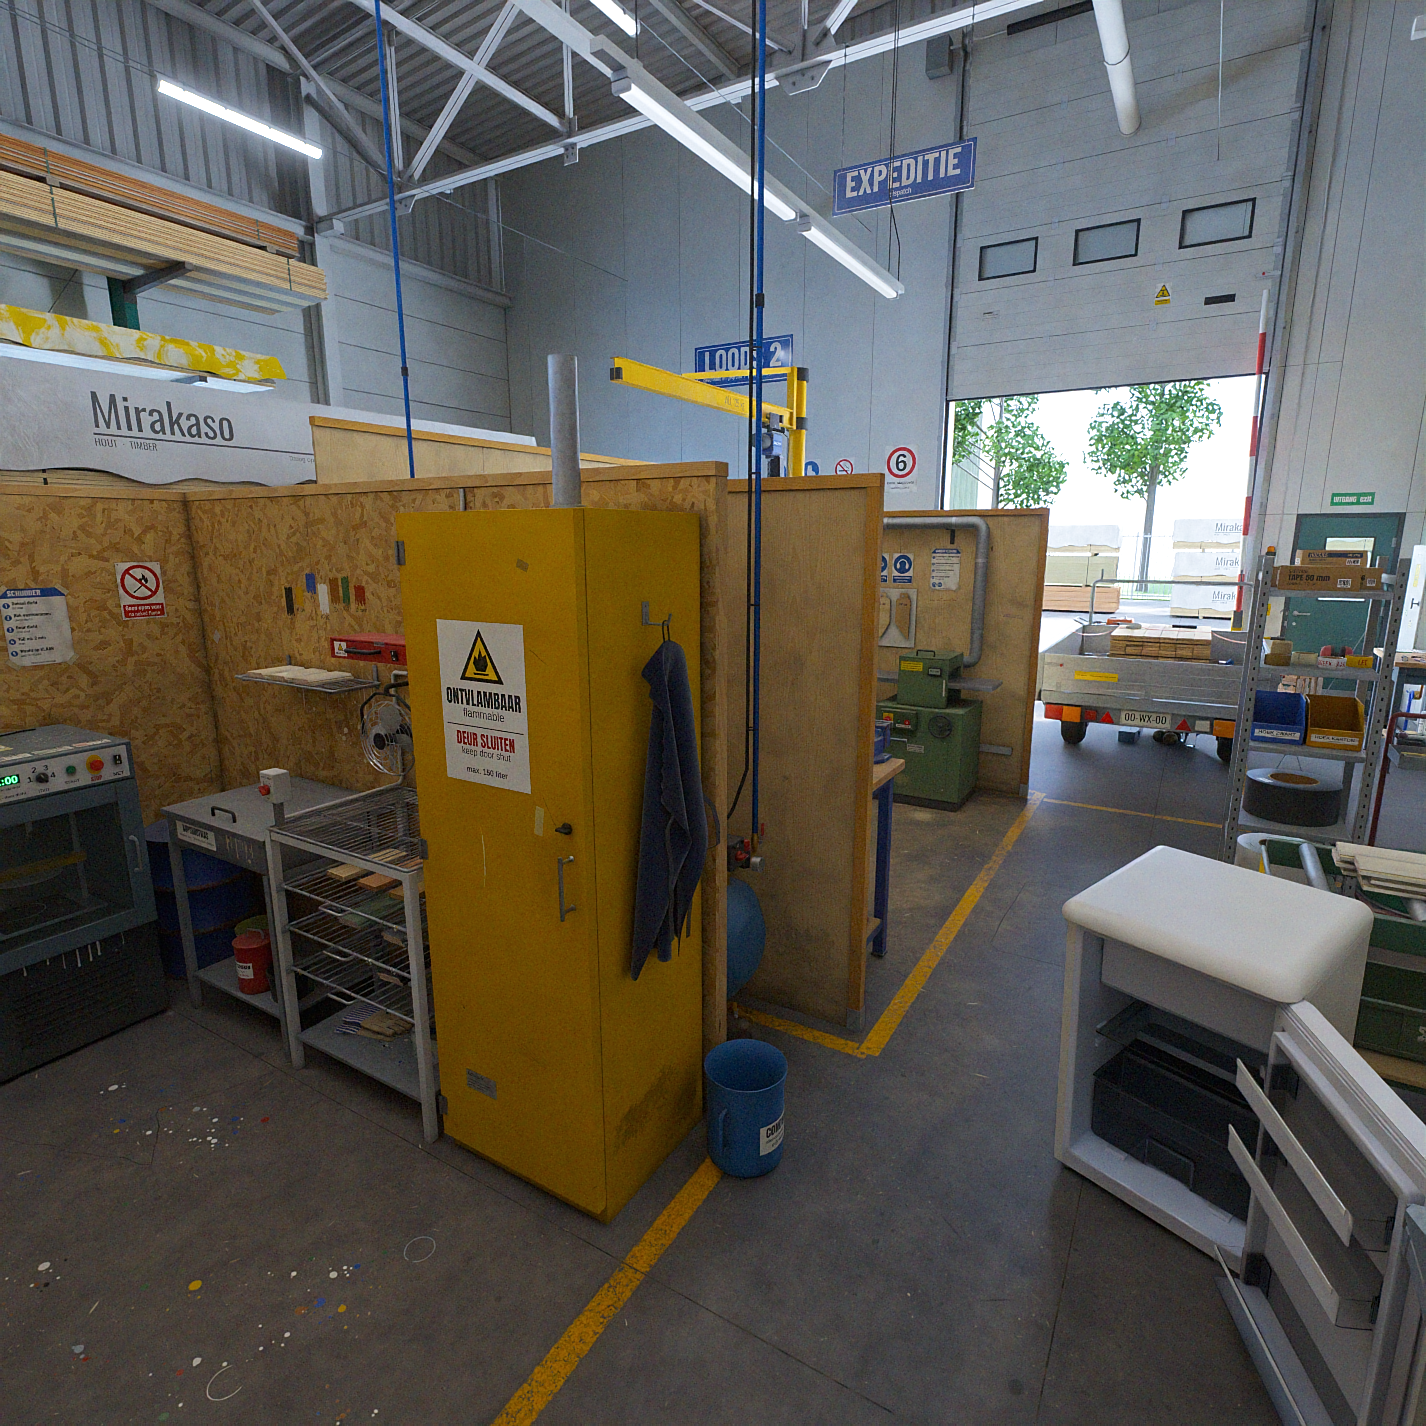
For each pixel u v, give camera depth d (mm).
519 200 12995
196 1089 2745
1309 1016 1731
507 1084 2257
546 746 1951
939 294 10007
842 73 10137
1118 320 9036
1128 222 8825
